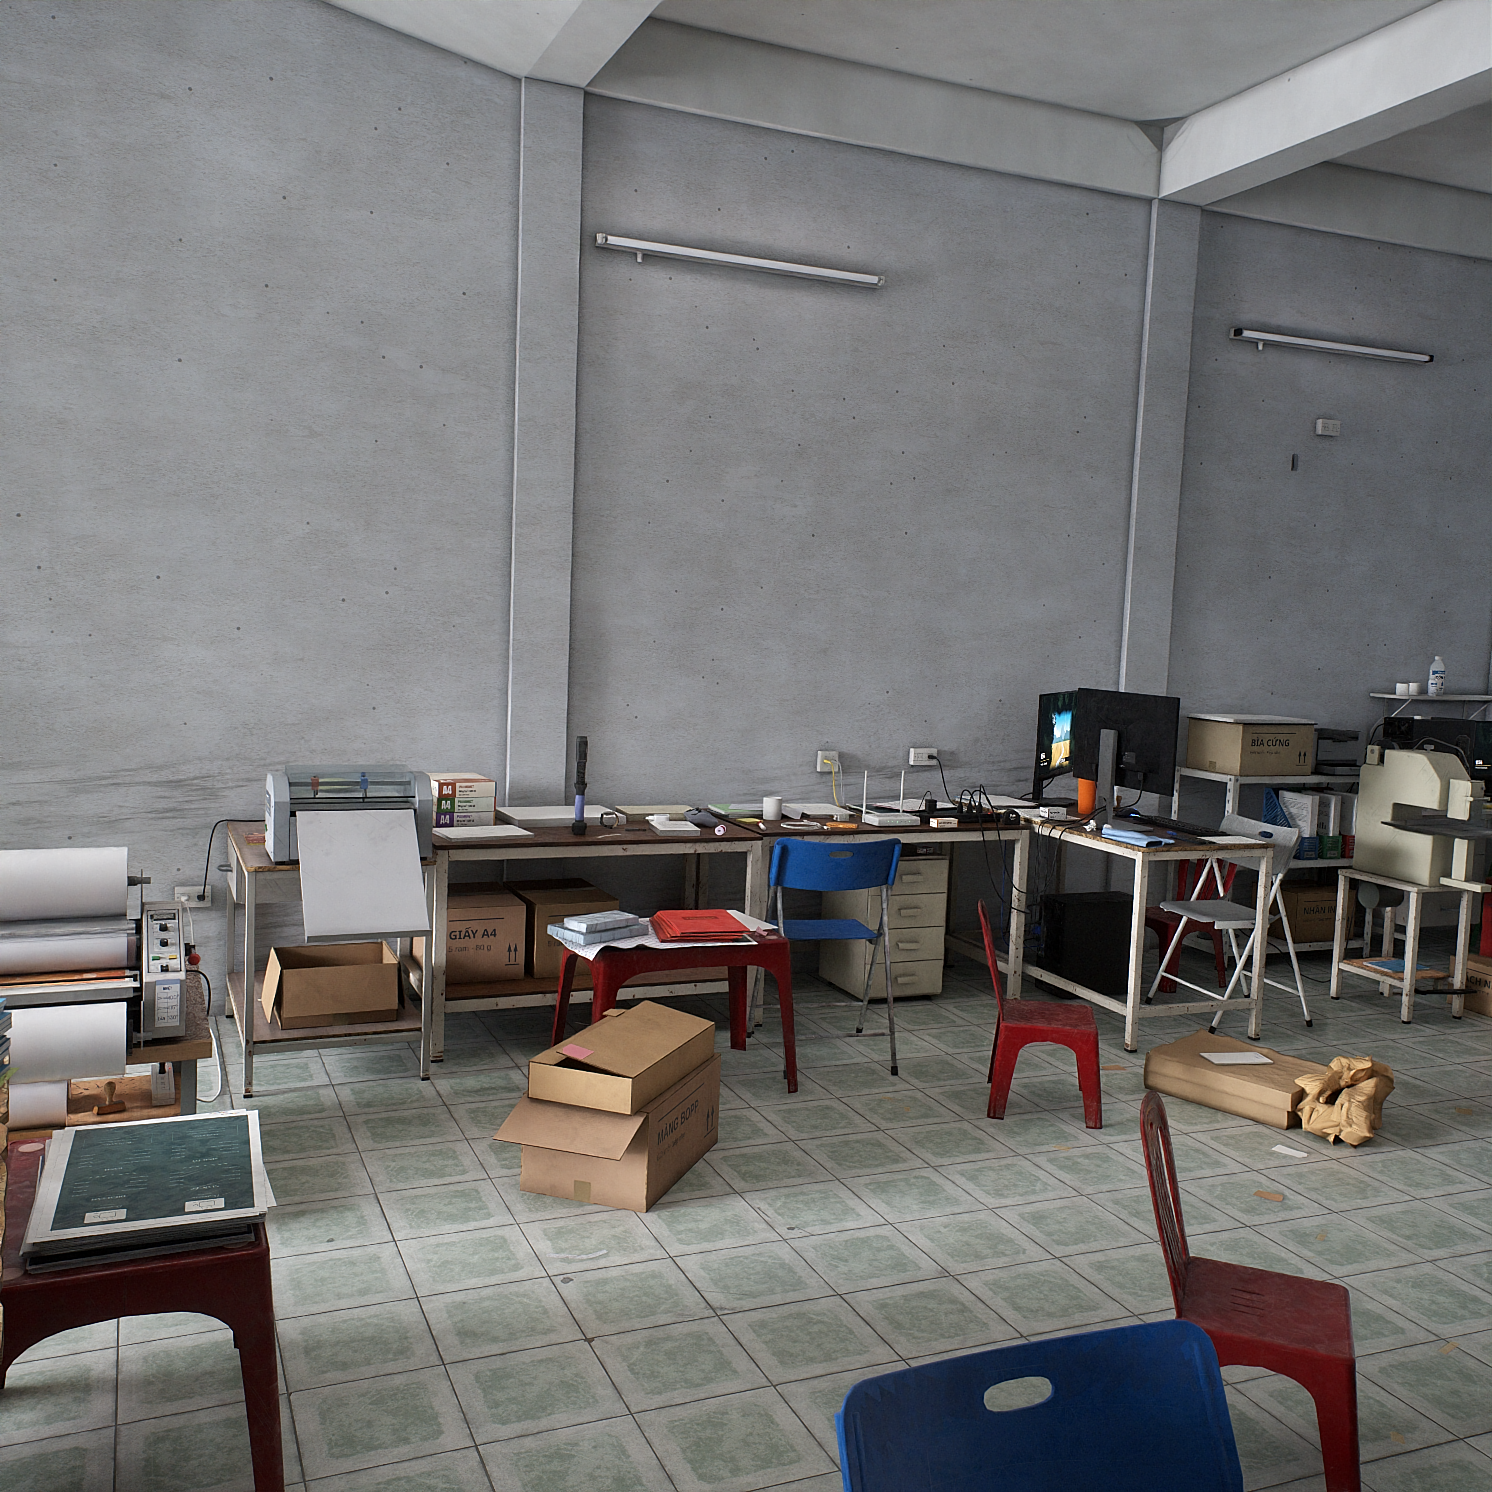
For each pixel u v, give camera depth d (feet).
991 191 20.380
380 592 17.536
